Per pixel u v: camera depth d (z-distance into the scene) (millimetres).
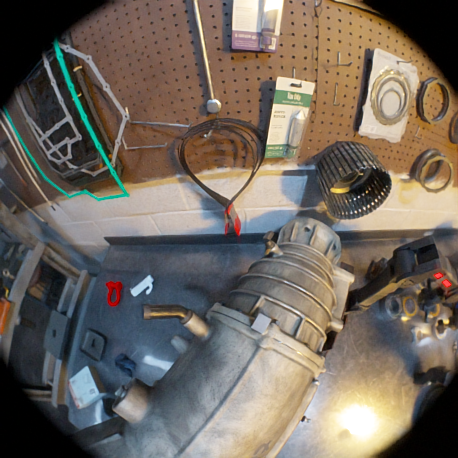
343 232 701
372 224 658
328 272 395
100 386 426
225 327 301
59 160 326
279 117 323
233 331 287
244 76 277
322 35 176
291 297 328
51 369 433
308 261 404
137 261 826
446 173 327
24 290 398
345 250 724
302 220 514
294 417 219
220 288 700
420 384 257
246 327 279
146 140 403
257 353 246
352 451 208
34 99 207
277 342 253
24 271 415
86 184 458
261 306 326
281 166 459
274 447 175
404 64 148
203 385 219
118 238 850
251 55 238
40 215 730
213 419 171
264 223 707
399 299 495
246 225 725
